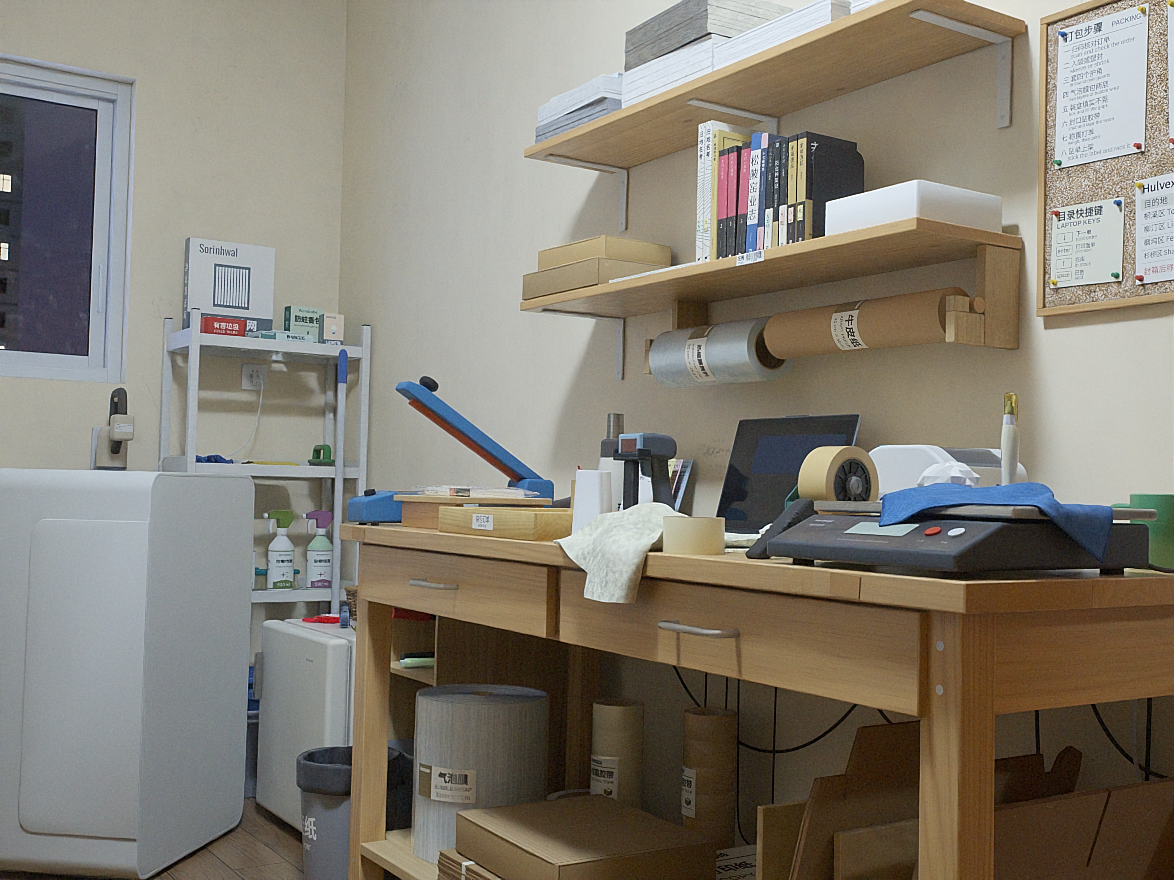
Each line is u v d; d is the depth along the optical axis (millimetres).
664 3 2831
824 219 2114
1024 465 1982
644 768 2775
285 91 4259
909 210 1907
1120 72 1857
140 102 4001
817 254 2079
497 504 2558
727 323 2398
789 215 2130
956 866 1295
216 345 3798
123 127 4034
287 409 4241
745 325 2331
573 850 2031
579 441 3046
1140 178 1825
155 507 2745
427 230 3787
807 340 2202
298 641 3125
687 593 1661
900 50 2103
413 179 3883
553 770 2870
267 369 4197
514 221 3353
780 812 1661
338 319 4087
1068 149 1925
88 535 2739
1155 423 1802
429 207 3782
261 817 3307
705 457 2643
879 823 1580
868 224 1977
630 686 2831
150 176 4013
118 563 2726
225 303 4028
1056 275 1933
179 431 4046
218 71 4137
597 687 2832
